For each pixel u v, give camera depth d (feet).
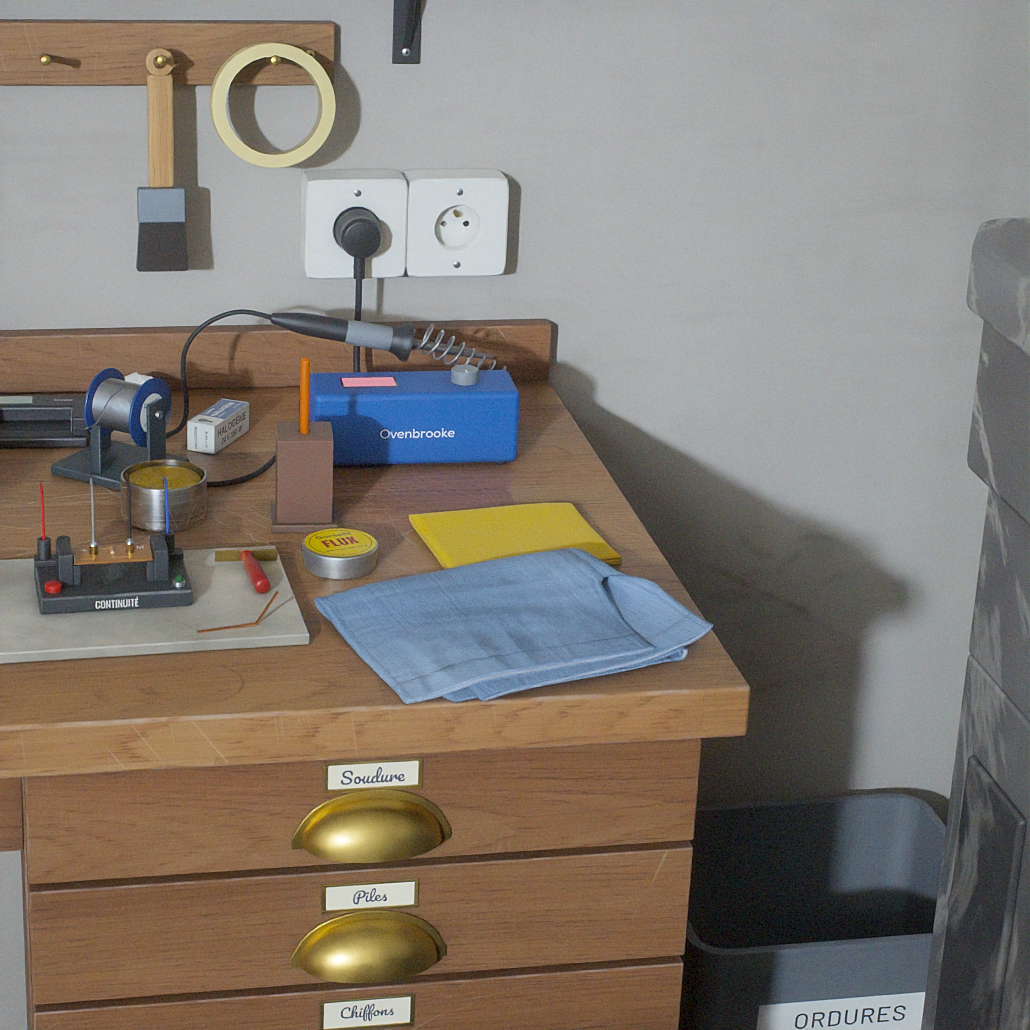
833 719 7.632
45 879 5.076
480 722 5.052
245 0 6.420
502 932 5.355
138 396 6.003
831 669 7.562
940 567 7.504
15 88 6.384
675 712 5.139
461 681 5.057
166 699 4.979
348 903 5.245
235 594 5.409
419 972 5.265
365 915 5.259
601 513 6.015
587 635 5.274
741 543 7.331
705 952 6.757
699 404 7.129
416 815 5.153
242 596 5.401
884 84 6.872
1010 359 5.203
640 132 6.779
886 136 6.932
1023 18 6.882
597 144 6.767
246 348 6.706
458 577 5.474
